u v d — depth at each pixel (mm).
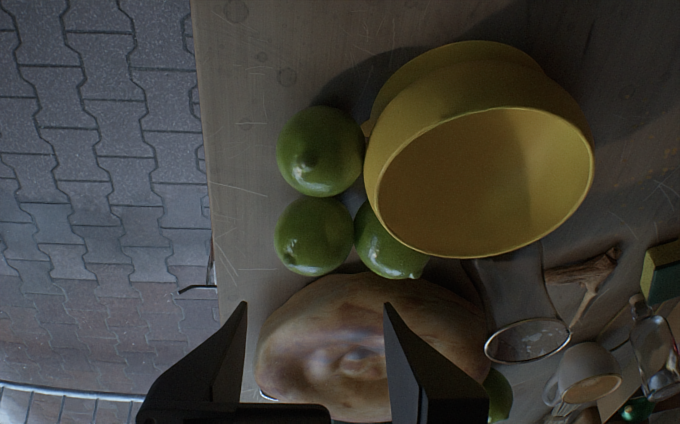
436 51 320
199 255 1874
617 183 397
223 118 352
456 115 271
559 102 276
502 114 344
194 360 200
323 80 334
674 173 392
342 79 334
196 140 1537
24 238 1805
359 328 440
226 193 397
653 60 327
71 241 1816
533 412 665
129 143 1540
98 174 1616
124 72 1384
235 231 425
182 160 1586
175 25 1301
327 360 502
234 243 435
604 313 515
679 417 699
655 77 335
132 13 1278
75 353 2310
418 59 324
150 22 1295
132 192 1668
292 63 325
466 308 459
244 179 388
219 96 341
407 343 214
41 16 1276
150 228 1778
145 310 2089
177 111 1468
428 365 198
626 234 437
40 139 1524
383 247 362
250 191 396
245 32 311
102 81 1401
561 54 324
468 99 272
